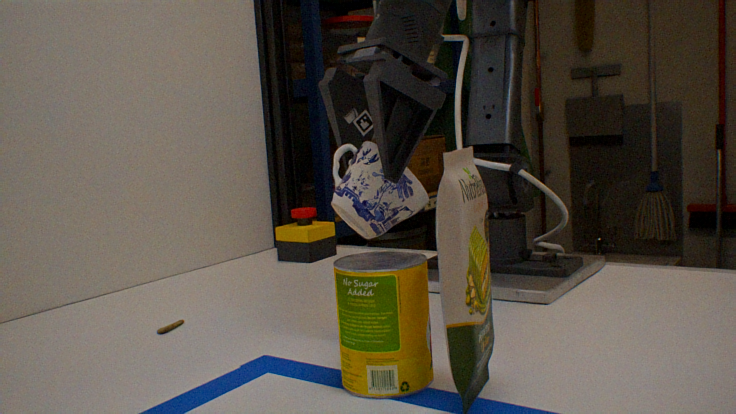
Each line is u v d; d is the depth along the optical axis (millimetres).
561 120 3322
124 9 980
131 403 568
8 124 852
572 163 3320
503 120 850
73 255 924
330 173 1930
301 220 1106
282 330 740
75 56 921
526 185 860
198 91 1090
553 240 3426
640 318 698
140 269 1009
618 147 3195
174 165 1055
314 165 1918
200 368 640
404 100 618
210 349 693
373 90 597
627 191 3201
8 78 851
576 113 3227
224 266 1101
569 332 670
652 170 3078
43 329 808
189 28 1074
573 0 3214
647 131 3118
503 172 835
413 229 2485
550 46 3301
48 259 896
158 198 1033
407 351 542
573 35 3236
